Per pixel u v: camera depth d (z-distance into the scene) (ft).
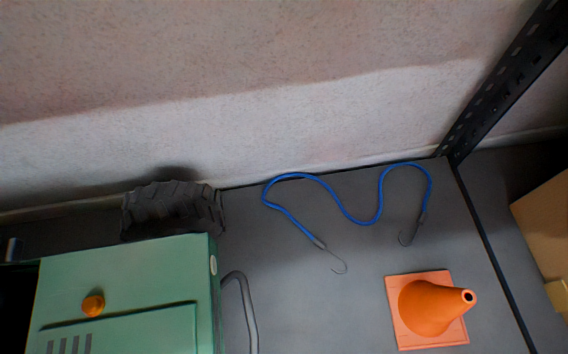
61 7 1.111
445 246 2.151
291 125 1.939
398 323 1.942
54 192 2.174
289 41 1.394
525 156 2.433
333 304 2.009
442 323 1.707
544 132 2.493
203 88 1.556
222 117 1.770
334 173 2.534
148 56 1.344
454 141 2.282
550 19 1.412
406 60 1.609
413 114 2.044
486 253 2.125
